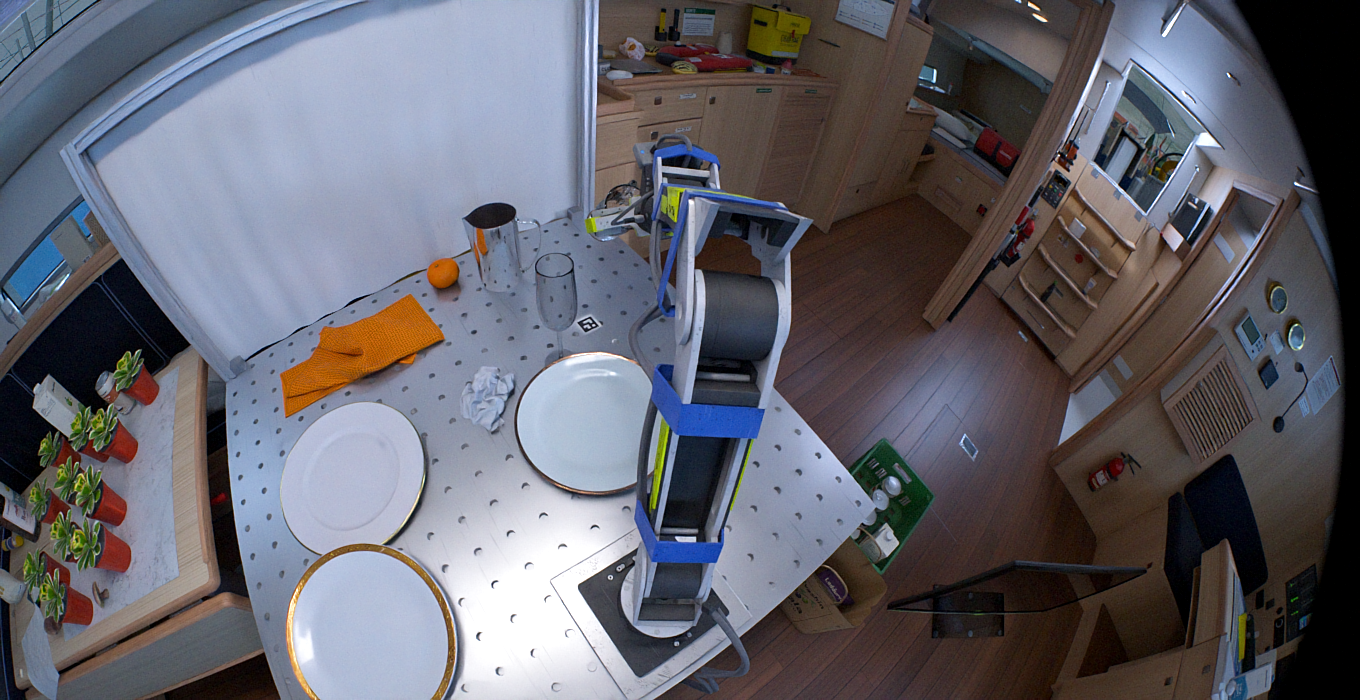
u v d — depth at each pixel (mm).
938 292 1774
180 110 328
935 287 2055
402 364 717
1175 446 619
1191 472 520
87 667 289
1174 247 678
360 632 455
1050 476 1330
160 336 946
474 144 705
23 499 392
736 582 525
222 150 424
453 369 712
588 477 594
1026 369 1726
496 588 526
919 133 2038
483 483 599
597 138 1013
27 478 618
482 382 656
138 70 512
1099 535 1083
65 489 388
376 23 431
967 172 2298
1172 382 605
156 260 448
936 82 2667
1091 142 1126
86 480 409
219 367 657
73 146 200
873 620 1080
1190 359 501
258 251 595
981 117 2904
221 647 539
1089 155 1191
